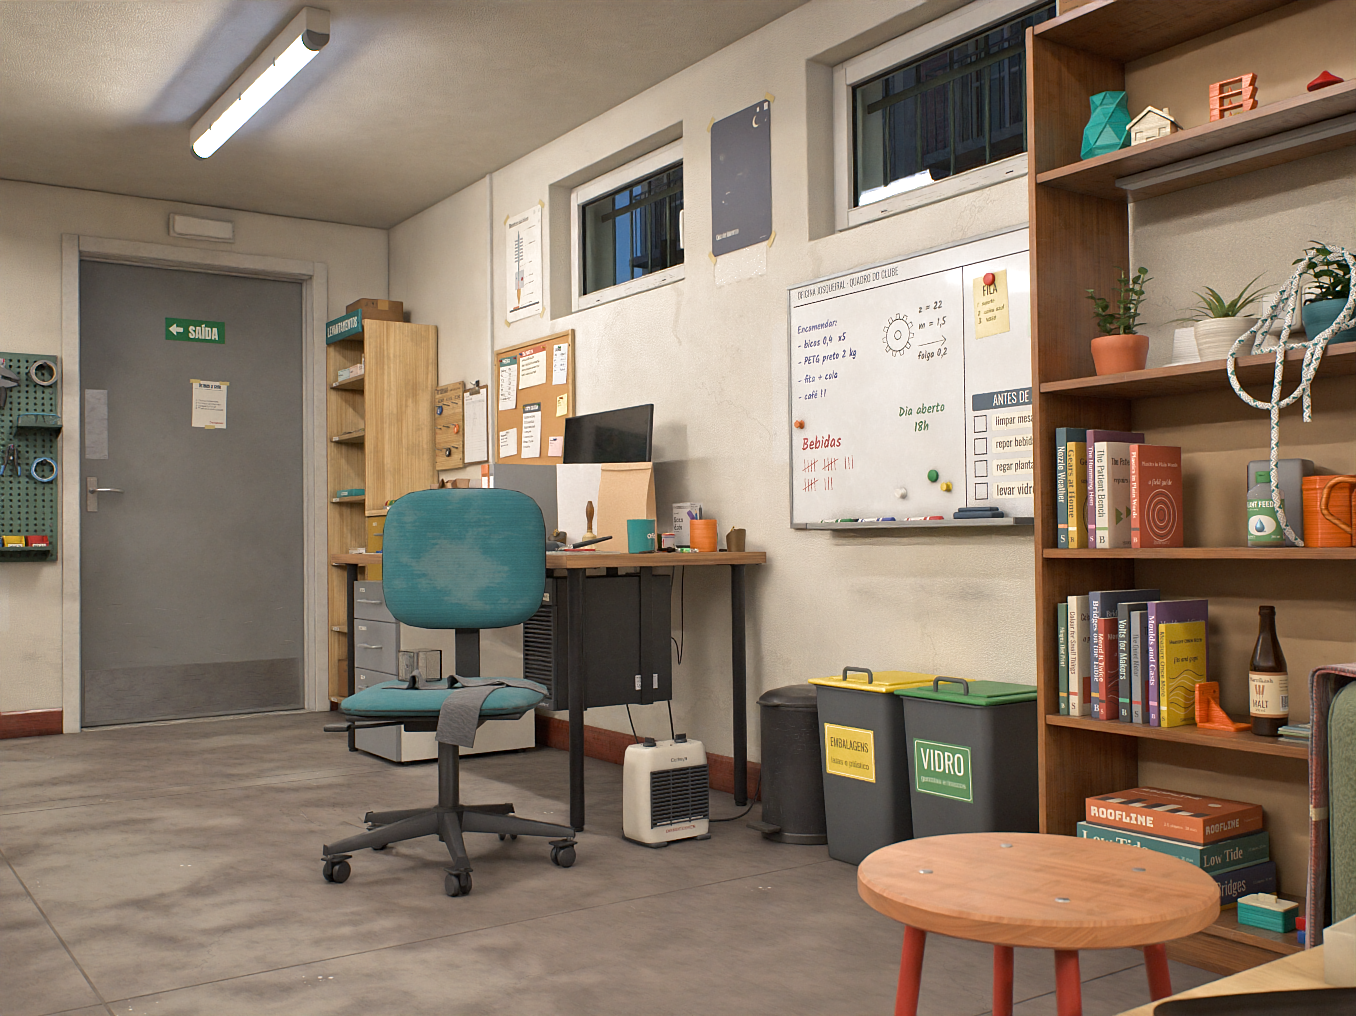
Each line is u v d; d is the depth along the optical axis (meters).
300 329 6.109
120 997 2.220
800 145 3.693
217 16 3.716
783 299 3.756
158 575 5.723
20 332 5.337
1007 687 2.875
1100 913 1.056
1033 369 2.588
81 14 3.691
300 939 2.535
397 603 3.334
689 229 4.151
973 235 3.150
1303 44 2.431
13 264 5.328
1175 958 2.343
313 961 2.399
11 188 5.331
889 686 2.974
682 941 2.494
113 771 4.464
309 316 6.064
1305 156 2.423
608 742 4.530
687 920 2.631
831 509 3.553
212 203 5.741
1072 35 2.598
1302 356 2.130
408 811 3.189
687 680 4.156
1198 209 2.645
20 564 5.317
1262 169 2.530
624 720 4.471
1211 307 2.382
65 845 3.361
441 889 2.889
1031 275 2.593
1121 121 2.551
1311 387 2.418
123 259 5.626
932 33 3.372
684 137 4.175
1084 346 2.661
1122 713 2.453
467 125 4.711
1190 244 2.660
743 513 3.912
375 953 2.443
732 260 3.960
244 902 2.803
